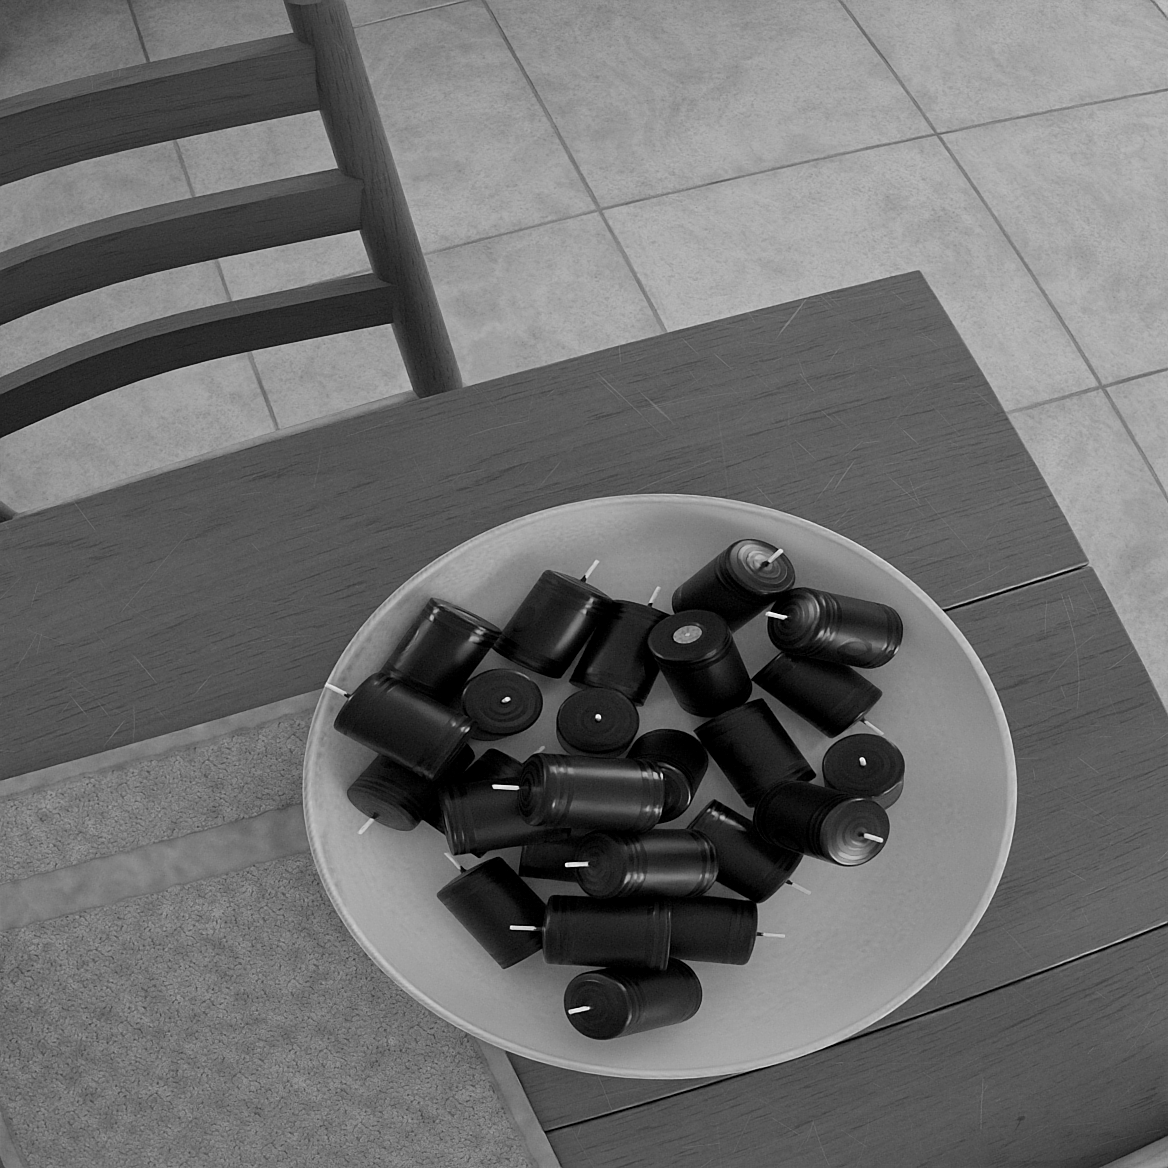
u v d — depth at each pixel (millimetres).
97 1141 560
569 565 617
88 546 652
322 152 1585
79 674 632
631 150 1583
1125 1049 576
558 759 517
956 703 586
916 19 1654
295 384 1489
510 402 674
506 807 536
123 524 655
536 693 570
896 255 1538
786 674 586
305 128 1597
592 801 510
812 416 671
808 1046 517
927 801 591
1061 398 1485
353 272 1533
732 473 662
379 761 566
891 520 655
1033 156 1585
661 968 523
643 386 676
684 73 1621
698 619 582
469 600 608
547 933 518
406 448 667
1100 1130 564
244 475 663
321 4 576
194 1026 578
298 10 579
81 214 1563
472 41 1638
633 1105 572
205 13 1661
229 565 649
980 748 574
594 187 1566
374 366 1495
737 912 557
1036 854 605
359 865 566
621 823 519
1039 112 1608
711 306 1517
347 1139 562
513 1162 559
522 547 600
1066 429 1471
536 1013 552
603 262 1534
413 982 531
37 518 656
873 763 553
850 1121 568
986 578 646
